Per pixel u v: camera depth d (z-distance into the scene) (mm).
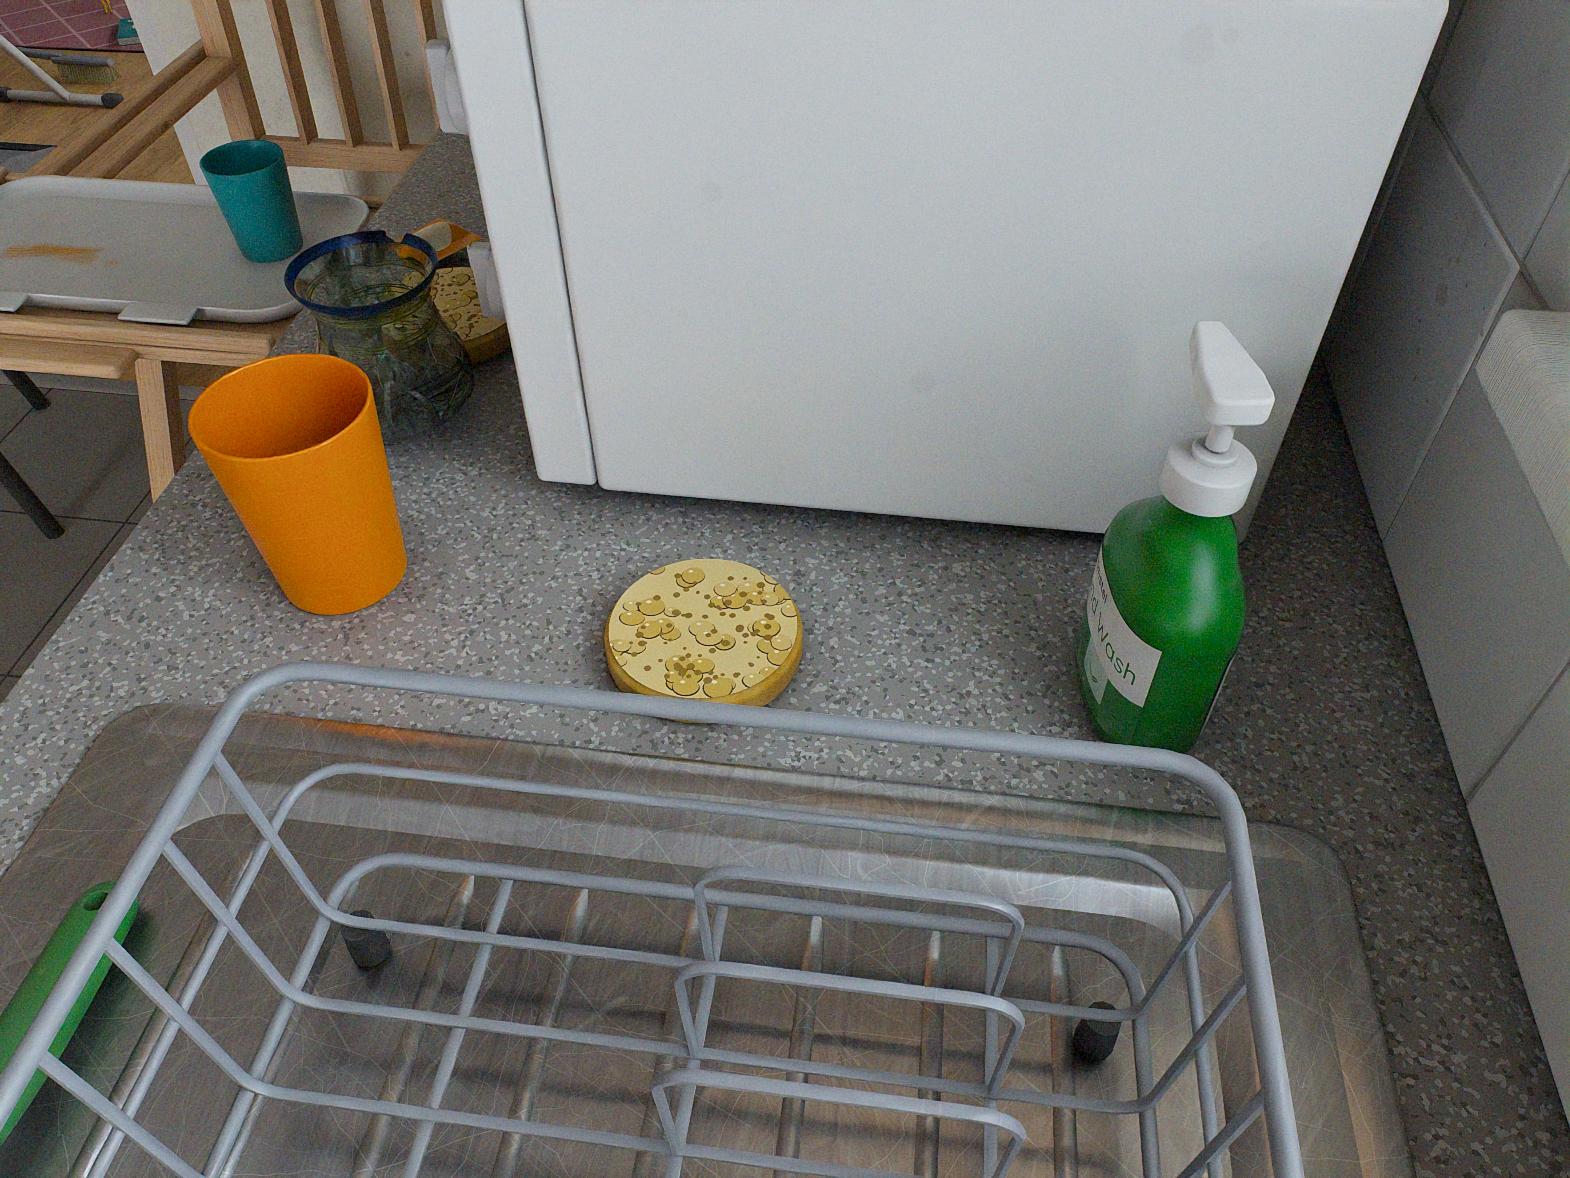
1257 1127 381
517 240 488
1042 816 461
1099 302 472
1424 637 517
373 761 482
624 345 517
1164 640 432
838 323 495
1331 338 671
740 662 500
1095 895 442
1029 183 440
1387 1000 413
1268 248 446
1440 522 512
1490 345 421
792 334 502
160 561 567
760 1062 377
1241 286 459
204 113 1700
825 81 423
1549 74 455
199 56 1414
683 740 492
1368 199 428
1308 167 422
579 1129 362
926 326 490
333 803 470
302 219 1089
